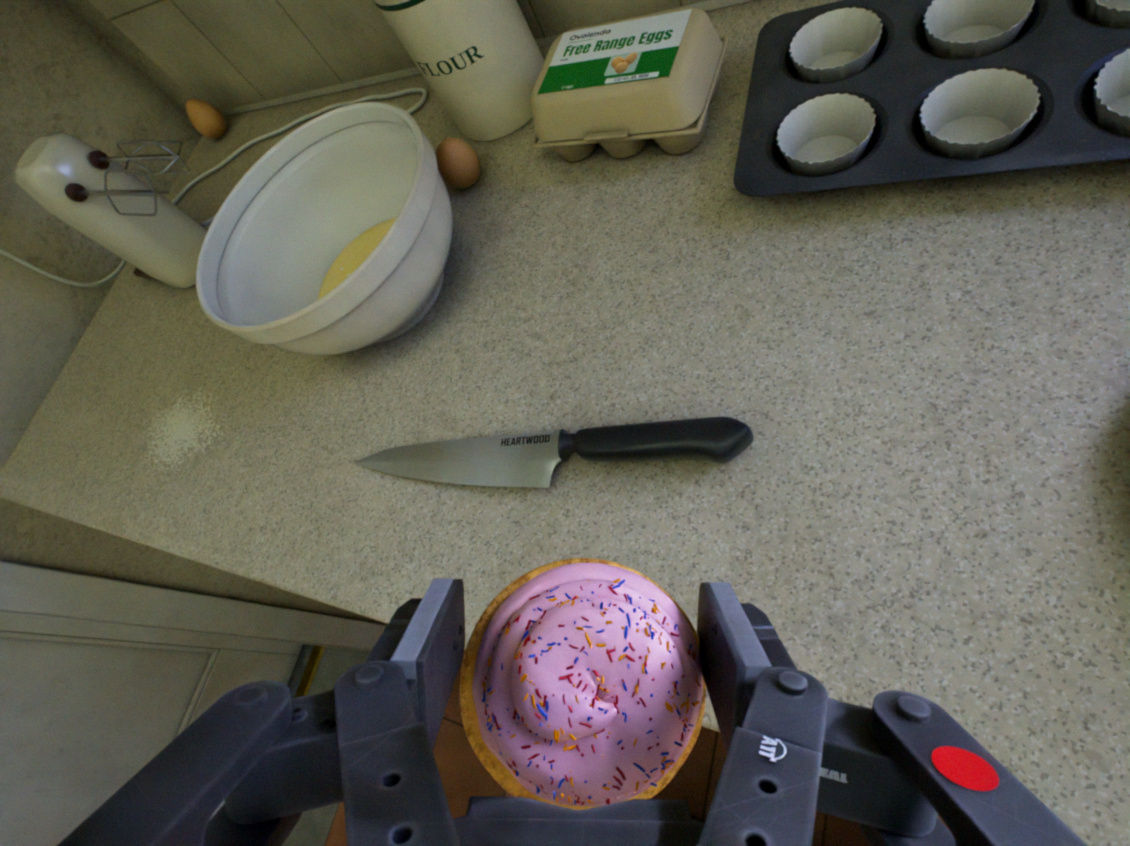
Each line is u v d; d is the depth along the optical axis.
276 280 0.559
